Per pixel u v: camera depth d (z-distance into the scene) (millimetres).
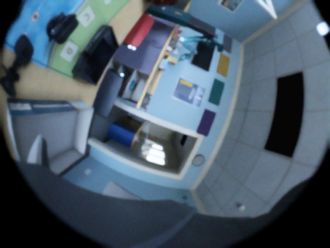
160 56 1504
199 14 2174
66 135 301
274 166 563
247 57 2069
